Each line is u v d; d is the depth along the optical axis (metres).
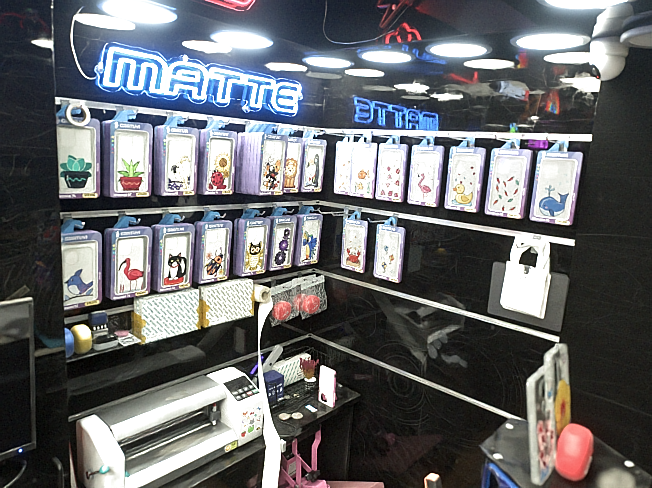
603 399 1.337
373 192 1.754
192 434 1.475
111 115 1.298
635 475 0.710
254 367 1.864
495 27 1.187
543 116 1.368
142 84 1.315
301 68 1.783
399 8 1.329
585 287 1.339
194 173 1.457
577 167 1.301
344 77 1.822
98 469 1.221
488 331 1.541
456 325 1.614
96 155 1.232
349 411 1.943
